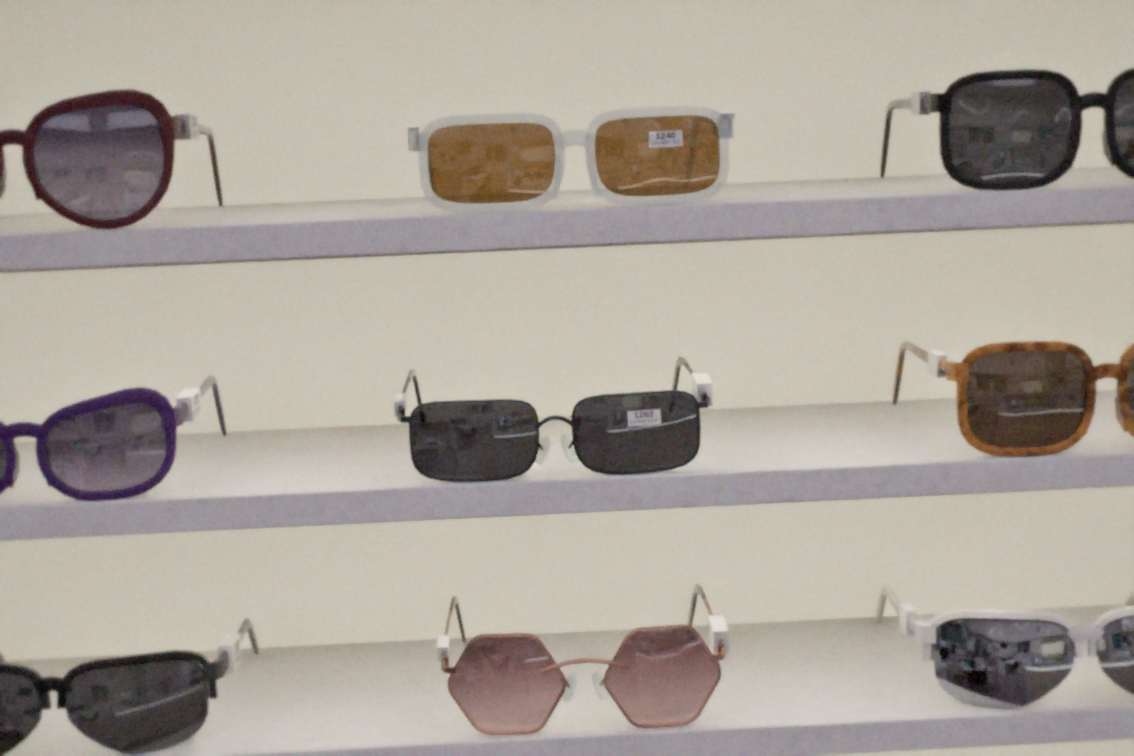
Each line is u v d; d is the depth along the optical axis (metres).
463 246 0.774
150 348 0.936
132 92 0.765
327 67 0.916
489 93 0.921
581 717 0.835
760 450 0.838
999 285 0.947
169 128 0.768
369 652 0.947
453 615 0.965
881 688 0.857
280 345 0.938
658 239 0.777
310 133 0.921
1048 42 0.927
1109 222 0.790
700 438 0.872
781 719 0.821
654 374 0.948
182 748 0.816
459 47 0.917
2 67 0.911
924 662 0.893
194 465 0.858
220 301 0.933
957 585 0.972
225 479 0.823
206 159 0.922
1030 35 0.926
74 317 0.932
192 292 0.932
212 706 0.872
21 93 0.913
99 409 0.781
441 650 0.832
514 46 0.918
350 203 0.893
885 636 0.937
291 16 0.912
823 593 0.970
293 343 0.938
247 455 0.877
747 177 0.933
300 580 0.959
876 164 0.934
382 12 0.913
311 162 0.924
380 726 0.834
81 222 0.767
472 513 0.793
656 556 0.964
